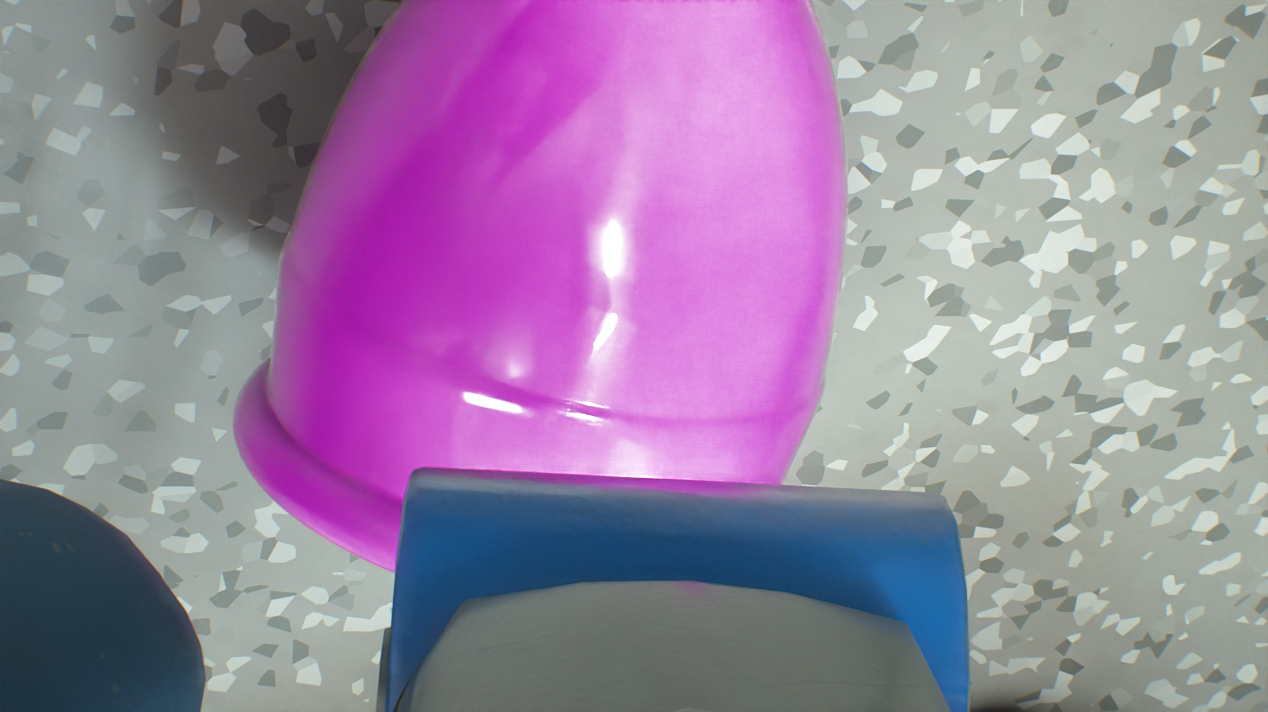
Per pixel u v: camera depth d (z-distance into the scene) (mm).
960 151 284
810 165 239
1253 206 298
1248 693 344
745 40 235
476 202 232
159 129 260
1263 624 337
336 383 240
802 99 238
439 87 235
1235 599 334
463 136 233
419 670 99
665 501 106
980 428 307
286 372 246
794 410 245
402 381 236
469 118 233
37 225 263
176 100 259
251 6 255
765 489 108
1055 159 288
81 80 255
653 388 235
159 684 164
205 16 254
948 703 101
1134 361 307
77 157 260
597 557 103
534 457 235
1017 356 303
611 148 231
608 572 102
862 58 275
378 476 240
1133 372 308
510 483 107
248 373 279
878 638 98
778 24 237
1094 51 281
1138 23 281
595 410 234
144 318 272
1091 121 286
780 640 96
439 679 95
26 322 269
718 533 104
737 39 234
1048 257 296
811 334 243
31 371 272
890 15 273
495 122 232
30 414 275
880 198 285
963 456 309
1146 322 304
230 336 276
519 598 99
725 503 106
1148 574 327
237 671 301
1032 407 307
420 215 234
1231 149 293
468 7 236
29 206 261
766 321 238
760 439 242
